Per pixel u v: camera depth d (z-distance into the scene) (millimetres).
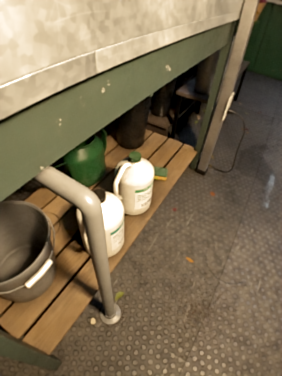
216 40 740
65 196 354
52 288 747
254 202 1269
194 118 1893
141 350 748
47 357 566
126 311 839
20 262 796
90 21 245
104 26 267
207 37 650
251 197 1295
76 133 331
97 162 1034
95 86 324
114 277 929
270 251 1053
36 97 229
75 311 702
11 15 169
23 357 445
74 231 909
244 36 859
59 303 715
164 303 868
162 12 362
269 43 2609
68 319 683
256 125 1889
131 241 895
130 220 965
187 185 1332
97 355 727
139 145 1314
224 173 1427
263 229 1141
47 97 259
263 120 1964
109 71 337
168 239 1071
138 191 872
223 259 1014
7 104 204
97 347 745
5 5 160
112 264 824
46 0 188
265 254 1040
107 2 252
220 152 1580
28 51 198
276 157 1587
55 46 221
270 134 1804
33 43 199
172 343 769
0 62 180
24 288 614
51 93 244
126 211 968
